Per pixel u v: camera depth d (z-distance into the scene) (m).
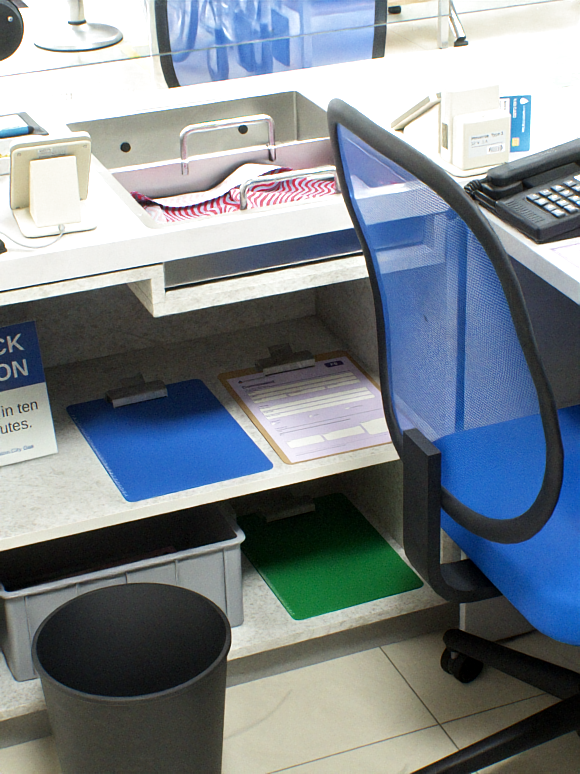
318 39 3.438
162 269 2.210
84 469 2.460
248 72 3.460
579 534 2.068
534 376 1.759
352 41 3.427
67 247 2.148
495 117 2.317
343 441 2.505
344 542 2.775
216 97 2.706
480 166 2.339
